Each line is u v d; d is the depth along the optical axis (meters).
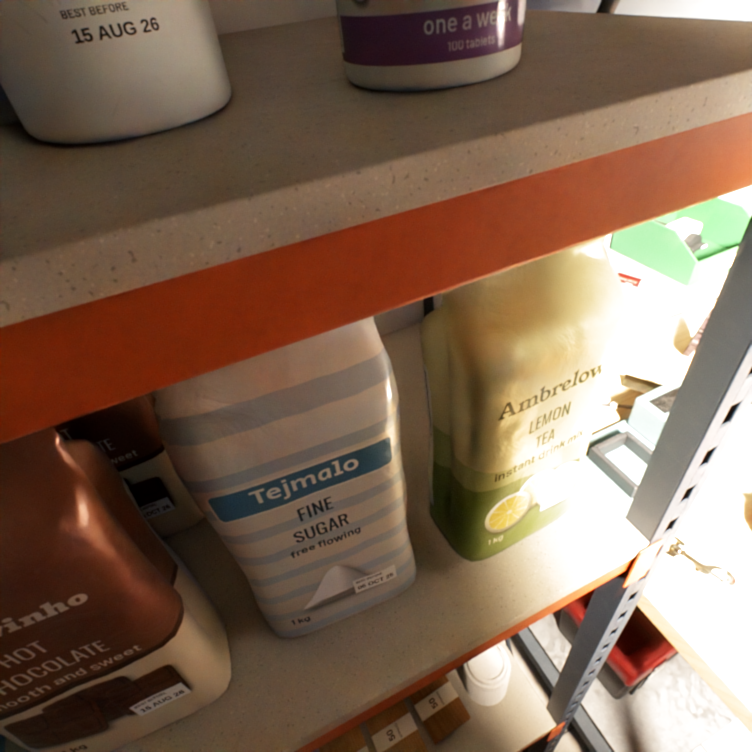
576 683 0.740
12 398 0.135
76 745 0.353
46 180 0.157
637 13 0.635
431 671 0.412
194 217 0.125
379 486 0.338
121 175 0.153
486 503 0.403
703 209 0.838
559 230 0.186
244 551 0.331
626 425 0.856
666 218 0.881
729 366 0.327
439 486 0.450
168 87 0.179
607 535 0.475
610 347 0.349
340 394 0.287
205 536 0.518
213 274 0.139
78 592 0.260
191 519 0.518
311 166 0.141
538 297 0.322
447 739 0.884
